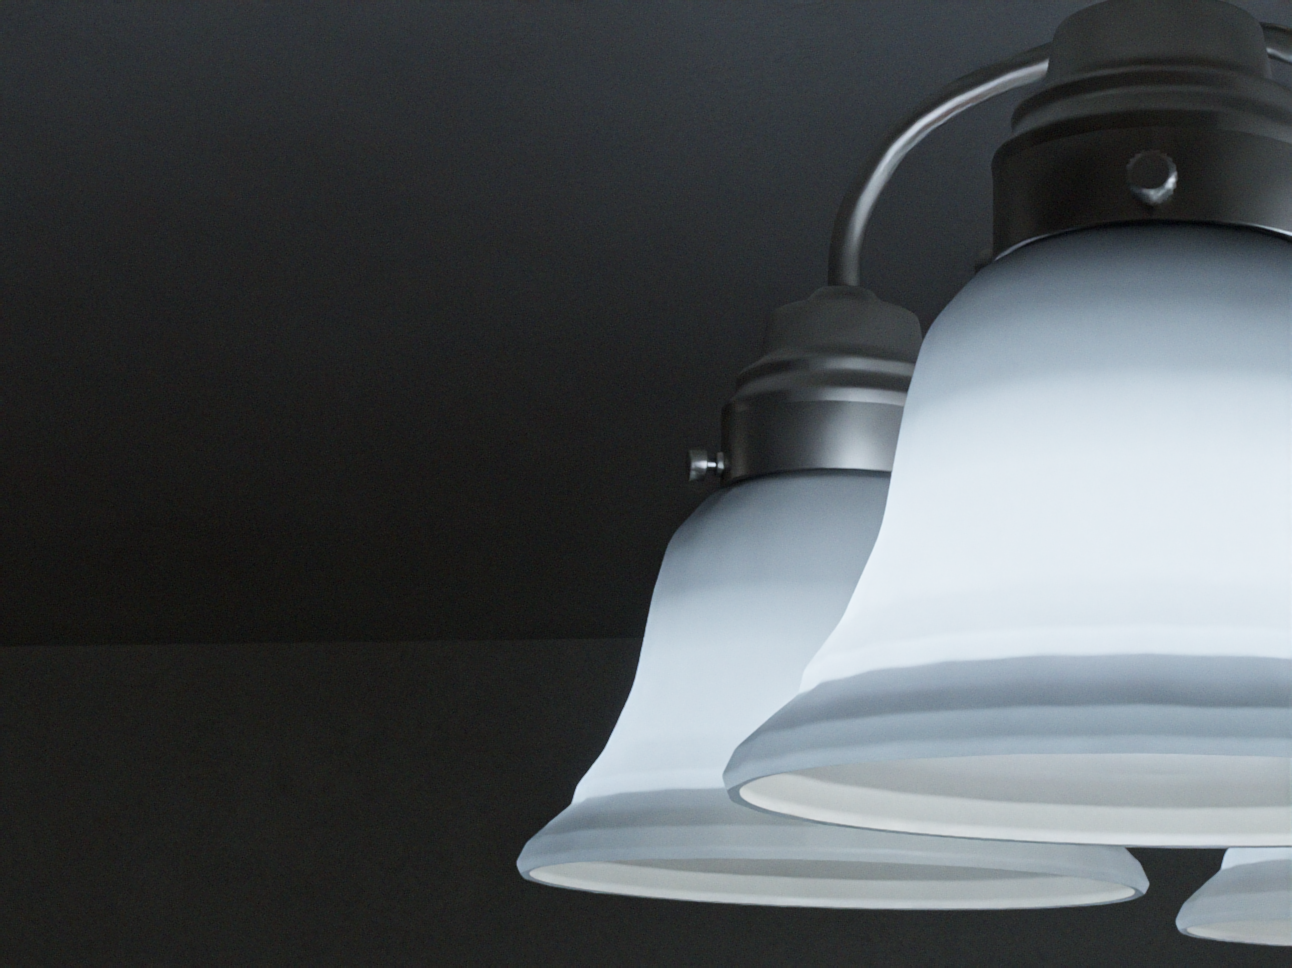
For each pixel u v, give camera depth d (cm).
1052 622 51.2
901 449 57.7
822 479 78.0
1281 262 55.1
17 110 174.7
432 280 207.9
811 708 54.0
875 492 77.6
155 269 207.7
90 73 167.9
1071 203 56.7
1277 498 52.6
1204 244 55.0
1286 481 52.7
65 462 273.0
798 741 52.9
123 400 247.5
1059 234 57.6
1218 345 53.5
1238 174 56.2
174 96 171.3
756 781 59.4
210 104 172.5
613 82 166.3
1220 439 52.8
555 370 232.0
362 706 371.6
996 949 340.0
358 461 267.8
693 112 170.8
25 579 337.1
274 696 375.7
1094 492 52.9
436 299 212.8
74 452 268.6
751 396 80.1
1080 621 51.1
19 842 382.6
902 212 188.2
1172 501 52.4
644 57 162.2
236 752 375.7
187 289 212.5
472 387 238.5
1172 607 50.9
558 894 358.1
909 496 56.3
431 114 172.9
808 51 160.3
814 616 75.7
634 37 159.2
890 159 83.0
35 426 258.6
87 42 162.9
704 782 74.1
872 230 192.3
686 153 178.2
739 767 55.1
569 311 214.7
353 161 182.1
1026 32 156.2
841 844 71.3
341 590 336.3
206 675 379.4
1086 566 52.0
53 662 386.8
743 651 76.1
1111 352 53.8
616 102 169.6
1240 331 53.7
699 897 86.9
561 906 357.6
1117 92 57.1
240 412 250.3
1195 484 52.6
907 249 196.2
